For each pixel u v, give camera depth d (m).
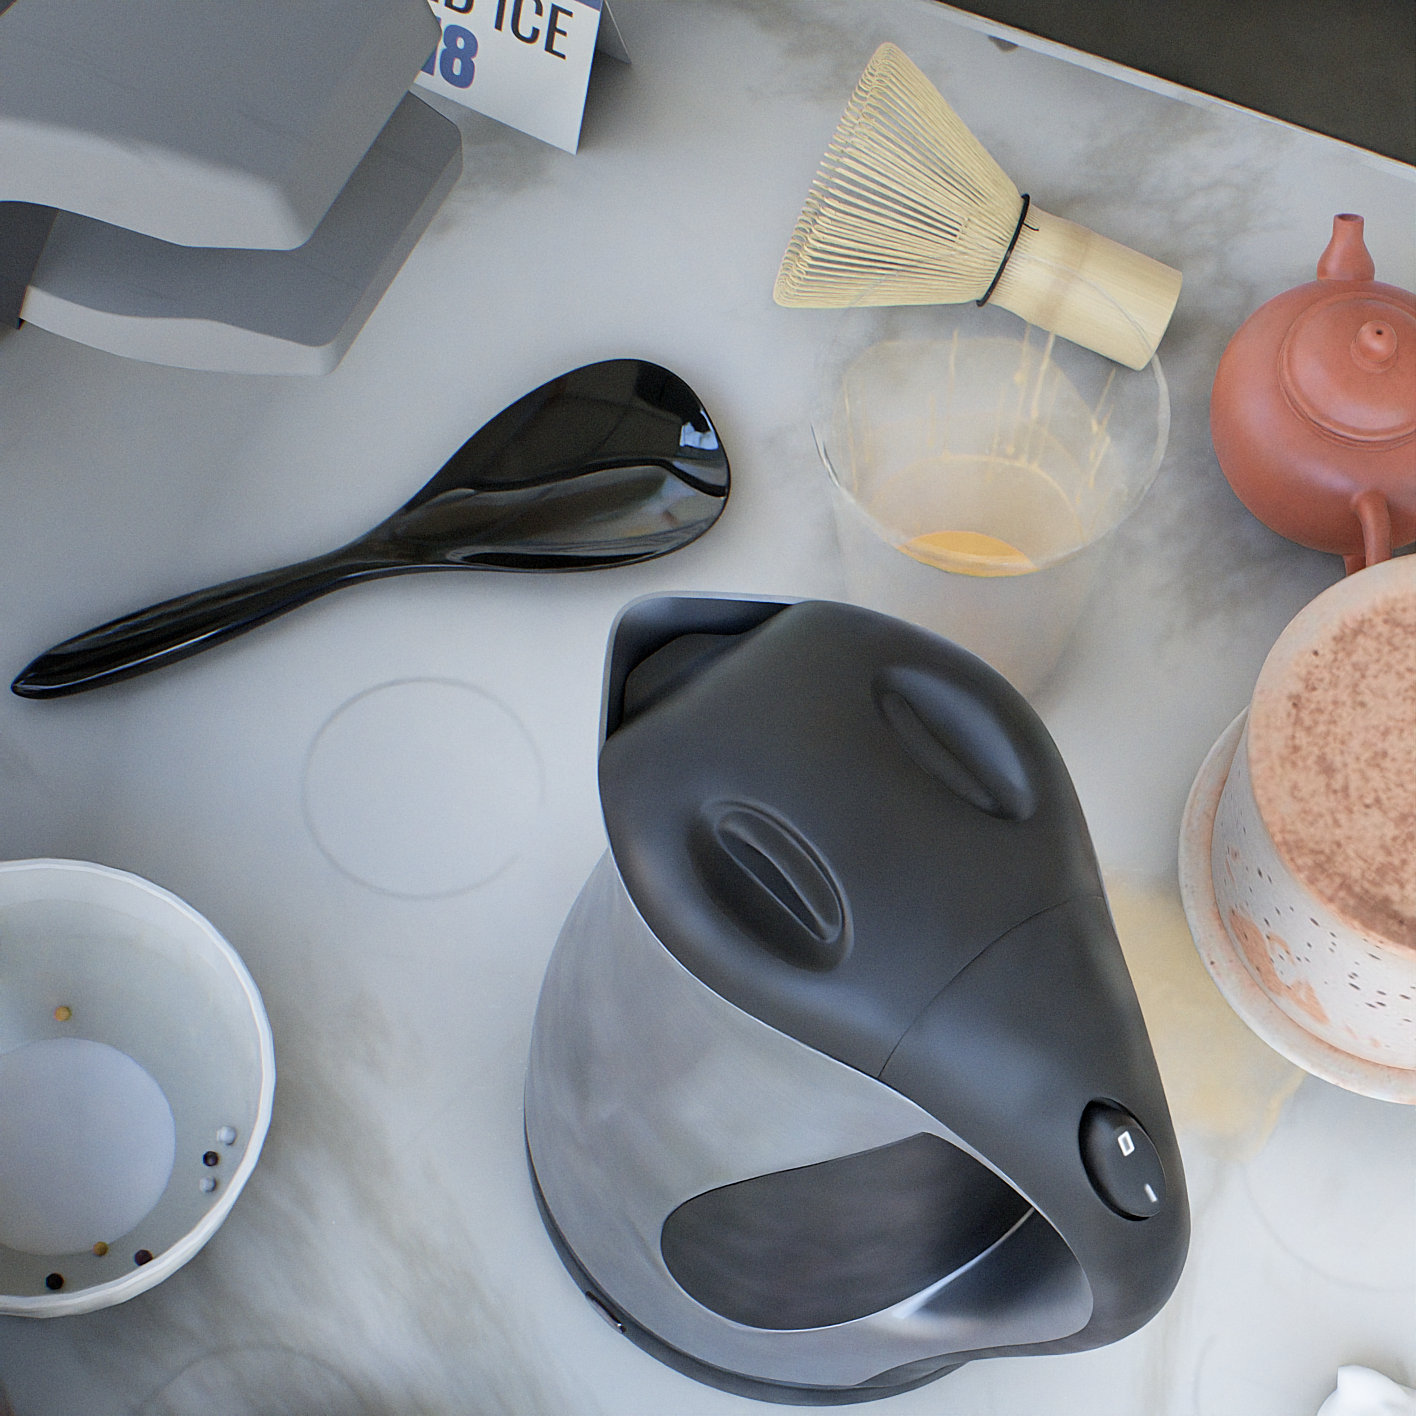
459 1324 1.099
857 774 0.925
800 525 1.198
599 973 0.984
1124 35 1.603
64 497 1.170
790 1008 0.916
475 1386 1.094
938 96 1.188
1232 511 1.219
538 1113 1.064
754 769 0.926
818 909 0.918
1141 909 1.169
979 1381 1.113
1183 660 1.199
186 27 0.824
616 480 1.193
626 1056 0.979
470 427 1.196
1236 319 1.243
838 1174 0.966
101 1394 1.079
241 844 1.140
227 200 0.819
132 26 0.823
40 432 1.176
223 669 1.158
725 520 1.196
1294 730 1.083
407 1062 1.123
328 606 1.169
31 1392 1.076
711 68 1.251
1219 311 1.244
